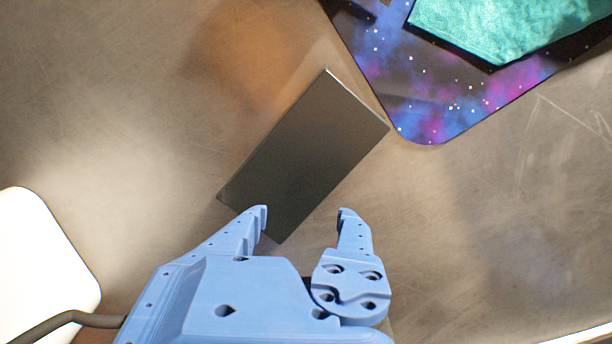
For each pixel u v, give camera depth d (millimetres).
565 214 264
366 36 219
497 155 248
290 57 224
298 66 226
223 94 229
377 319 79
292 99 231
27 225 222
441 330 291
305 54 224
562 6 205
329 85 206
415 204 256
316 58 225
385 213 257
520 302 287
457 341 295
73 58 218
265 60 224
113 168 240
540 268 278
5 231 202
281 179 221
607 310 297
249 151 240
